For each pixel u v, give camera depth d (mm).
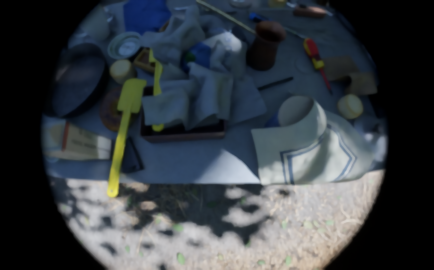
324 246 893
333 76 367
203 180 296
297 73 367
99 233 904
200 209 963
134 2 441
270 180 291
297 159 247
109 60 375
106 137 297
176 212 960
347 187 1005
